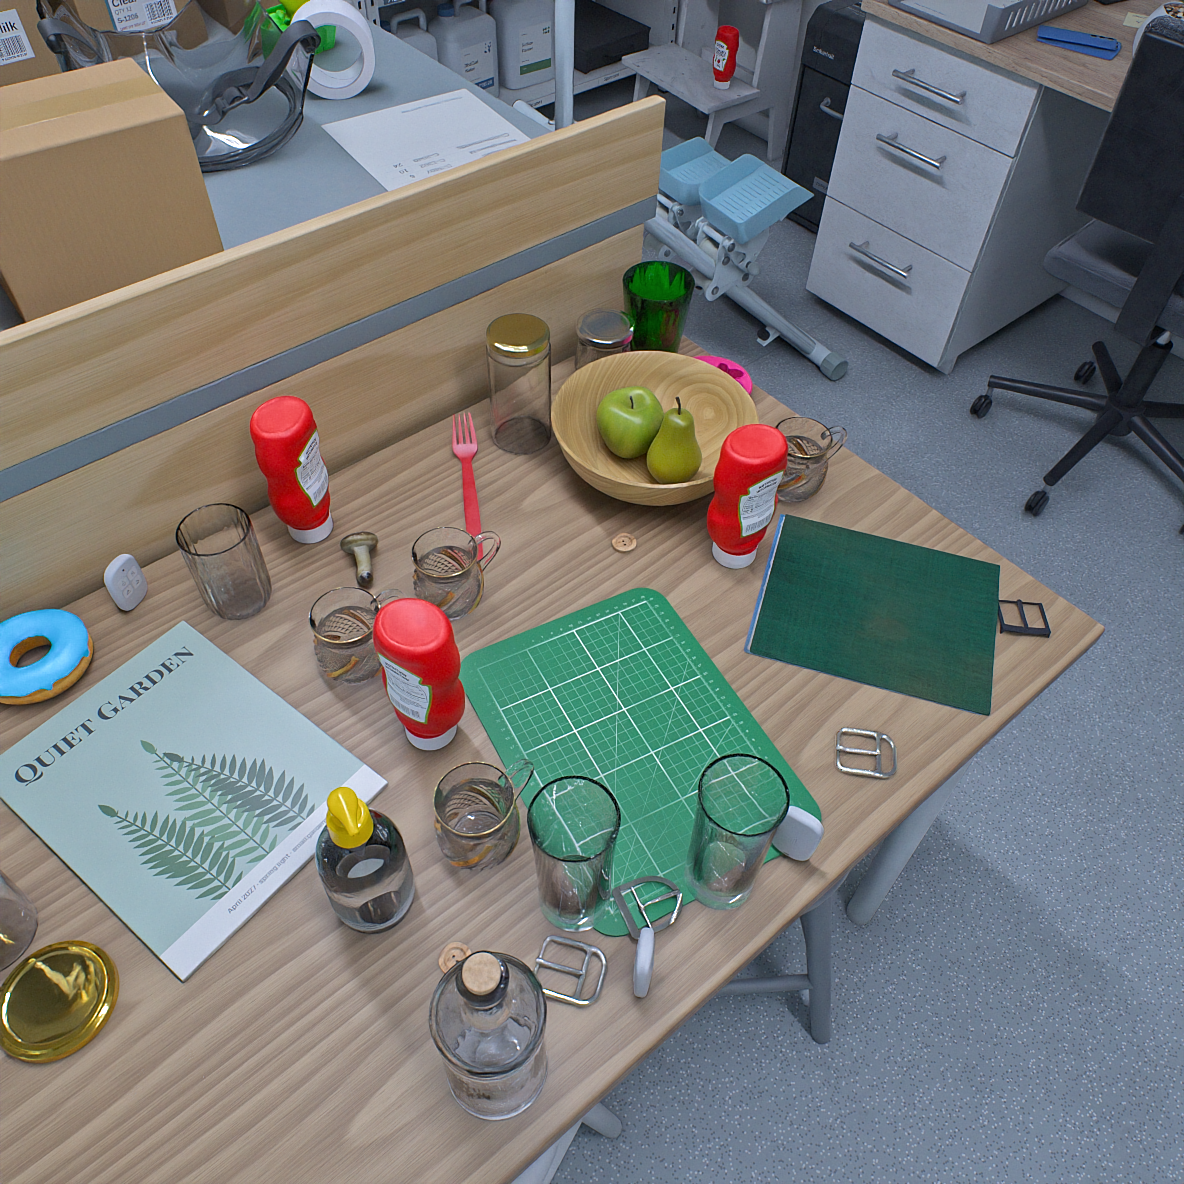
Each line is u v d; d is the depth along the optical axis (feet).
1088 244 6.190
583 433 3.587
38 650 3.016
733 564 3.277
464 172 3.184
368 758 2.805
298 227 2.949
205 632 3.075
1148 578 6.568
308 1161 2.161
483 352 3.733
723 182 6.503
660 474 3.410
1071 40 6.133
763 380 7.811
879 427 7.483
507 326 3.350
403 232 3.161
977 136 6.521
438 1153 2.177
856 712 2.946
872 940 4.959
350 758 2.781
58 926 2.477
